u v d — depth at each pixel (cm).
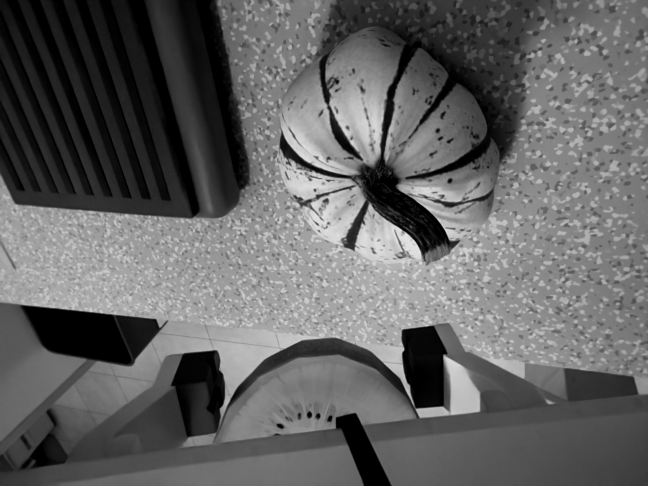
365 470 8.2
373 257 22.8
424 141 18.9
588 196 24.6
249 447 9.5
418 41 23.4
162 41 24.0
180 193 27.4
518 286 28.4
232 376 193.2
